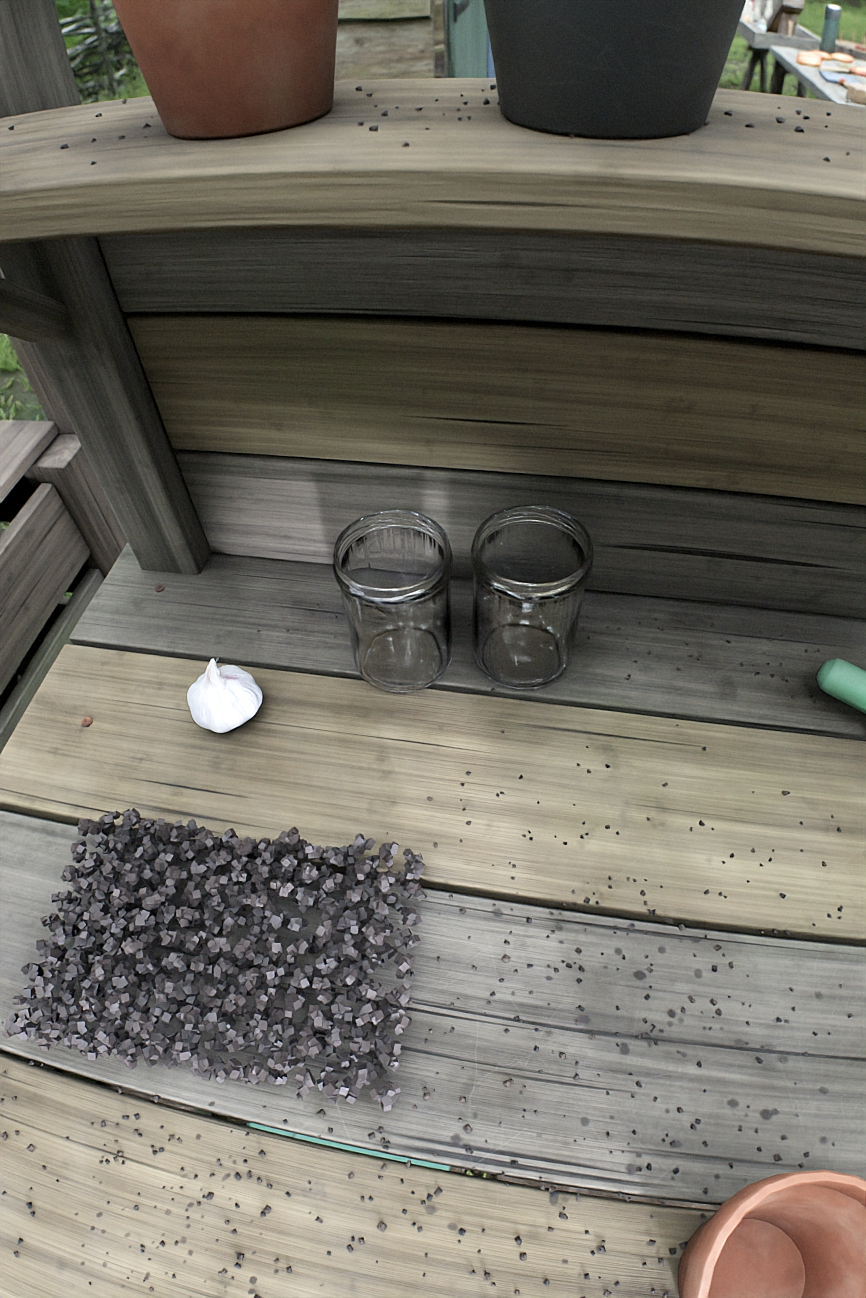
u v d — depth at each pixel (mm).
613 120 211
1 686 797
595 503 502
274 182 217
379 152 216
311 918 420
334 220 225
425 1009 385
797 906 408
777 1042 361
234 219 229
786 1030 365
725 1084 350
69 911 394
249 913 424
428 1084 360
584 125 214
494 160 205
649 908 413
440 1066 366
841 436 421
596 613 561
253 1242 315
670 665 525
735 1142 332
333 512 556
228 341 451
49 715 524
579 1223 315
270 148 227
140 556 604
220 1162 339
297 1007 364
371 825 456
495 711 507
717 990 381
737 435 437
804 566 510
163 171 221
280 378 467
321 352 446
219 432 513
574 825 449
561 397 441
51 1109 355
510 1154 337
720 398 420
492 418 462
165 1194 329
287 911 407
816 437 426
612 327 404
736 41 6875
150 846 413
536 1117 347
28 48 316
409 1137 345
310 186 217
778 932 402
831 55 2812
